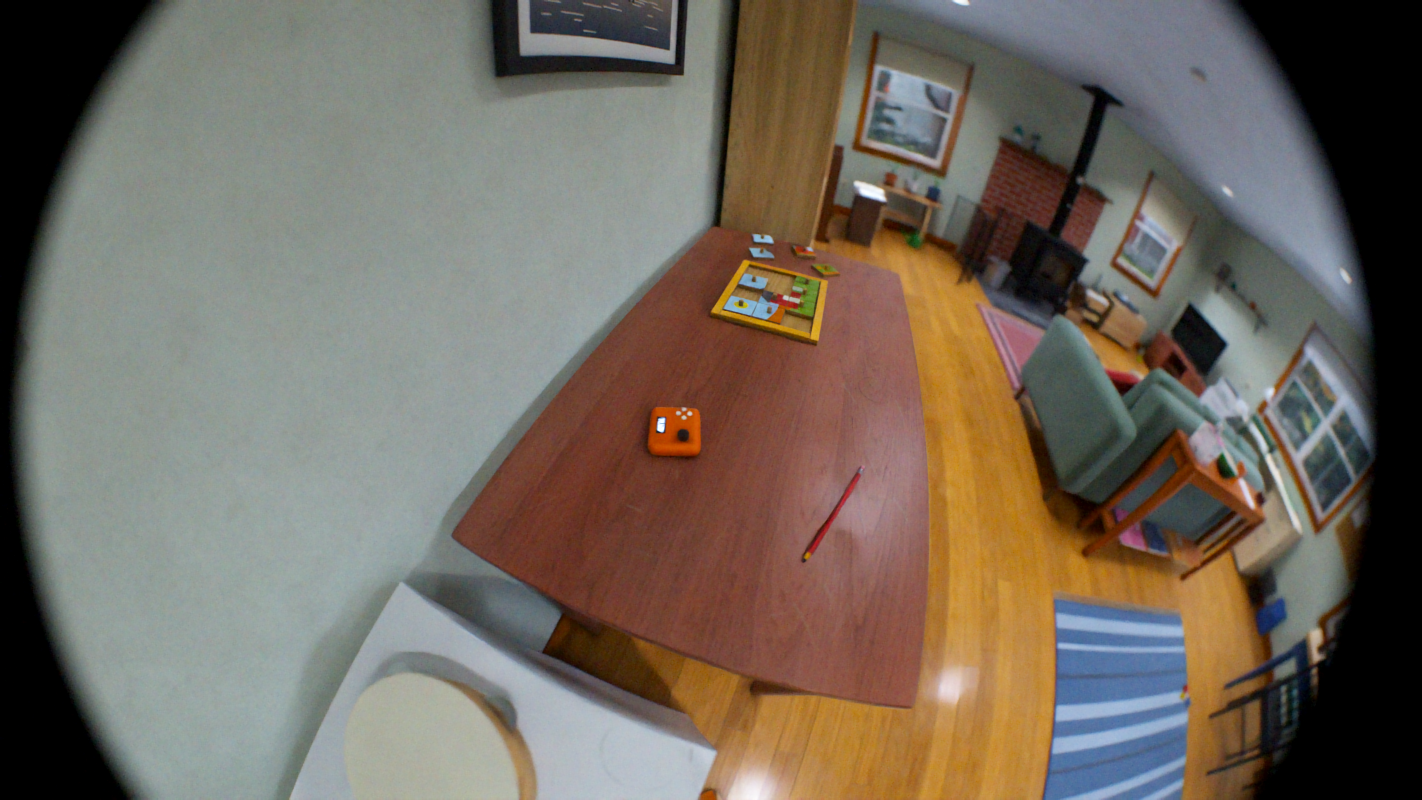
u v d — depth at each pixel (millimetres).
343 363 249
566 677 440
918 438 562
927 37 1970
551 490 470
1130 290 2463
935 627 982
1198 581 797
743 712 839
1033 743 625
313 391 223
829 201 2715
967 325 2293
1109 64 736
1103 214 2187
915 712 799
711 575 409
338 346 239
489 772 191
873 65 2411
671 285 831
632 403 581
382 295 271
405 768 171
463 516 432
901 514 467
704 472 504
